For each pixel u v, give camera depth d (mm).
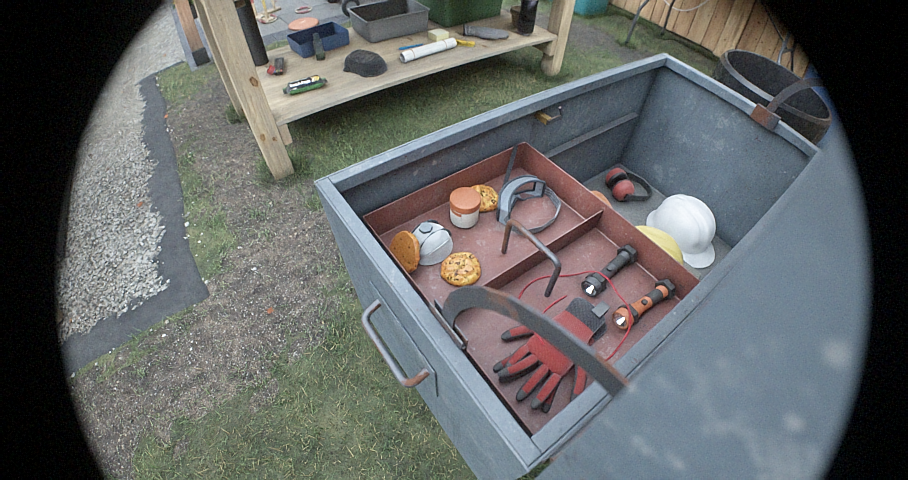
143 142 1659
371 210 809
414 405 985
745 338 96
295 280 1205
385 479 878
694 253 1179
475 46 1740
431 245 797
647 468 173
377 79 1511
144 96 1945
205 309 1127
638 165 1417
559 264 699
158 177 1489
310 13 2660
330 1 2777
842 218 62
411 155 738
